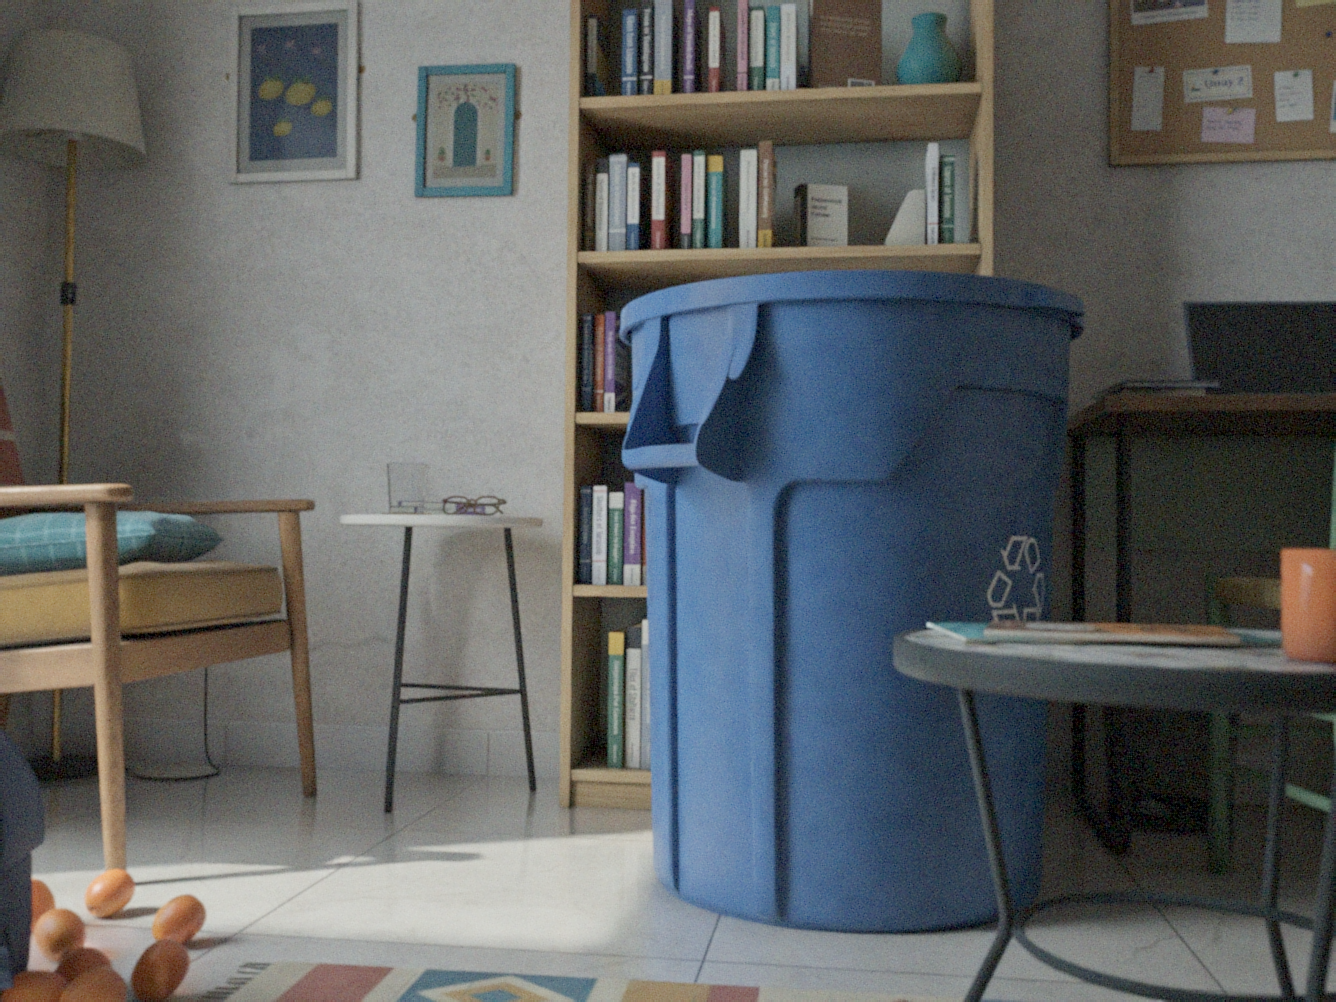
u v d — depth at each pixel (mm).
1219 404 2071
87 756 2847
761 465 1699
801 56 2731
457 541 2823
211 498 2910
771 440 1693
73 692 2942
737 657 1735
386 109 2882
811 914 1687
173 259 2944
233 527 2900
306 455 2881
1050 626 1208
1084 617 2556
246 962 1540
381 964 1545
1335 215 2584
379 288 2870
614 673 2489
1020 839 1770
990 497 1720
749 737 1724
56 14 3008
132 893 1736
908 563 1680
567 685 2463
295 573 2530
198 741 2883
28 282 2930
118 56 2782
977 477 1709
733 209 2740
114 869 1745
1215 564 2593
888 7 2708
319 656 2860
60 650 1926
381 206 2876
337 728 2837
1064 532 2638
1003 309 1709
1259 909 1240
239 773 2767
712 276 2614
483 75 2844
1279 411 2066
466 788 2630
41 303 2977
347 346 2876
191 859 2033
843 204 2559
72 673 1922
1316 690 890
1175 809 2289
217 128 2939
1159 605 2606
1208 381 2141
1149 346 2627
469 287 2840
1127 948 1638
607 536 2512
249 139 2919
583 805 2463
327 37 2900
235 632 2292
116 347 2956
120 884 1721
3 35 2840
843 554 1680
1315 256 2586
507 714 2793
